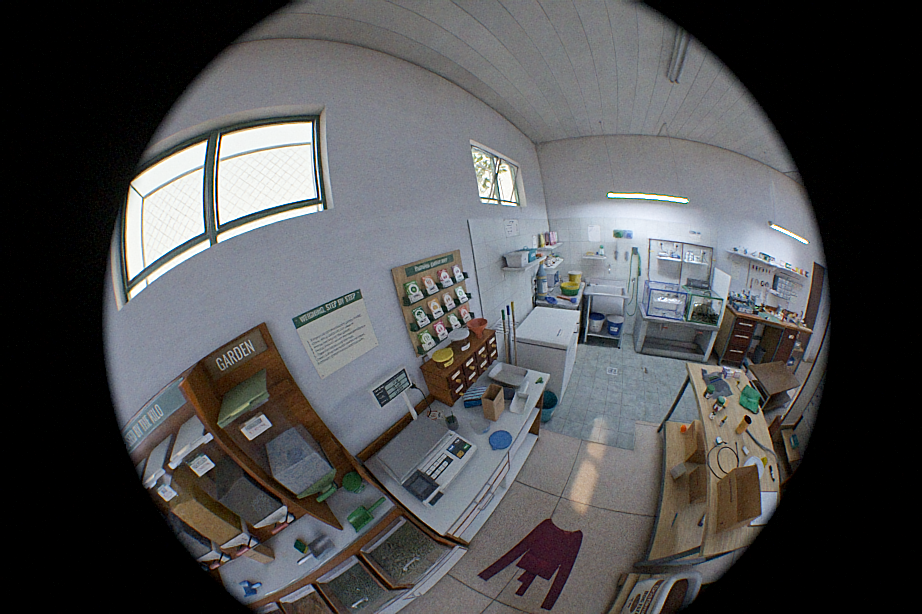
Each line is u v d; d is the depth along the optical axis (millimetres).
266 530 294
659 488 798
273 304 554
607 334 2810
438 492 682
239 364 421
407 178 951
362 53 382
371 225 852
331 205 693
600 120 1436
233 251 385
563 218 2900
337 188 672
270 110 271
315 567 256
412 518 620
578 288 2614
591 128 1712
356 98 545
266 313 533
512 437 962
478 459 873
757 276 868
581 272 2974
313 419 673
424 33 362
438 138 1048
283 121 380
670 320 1984
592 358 2662
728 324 1336
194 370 233
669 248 2000
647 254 2284
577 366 2594
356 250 818
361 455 872
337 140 585
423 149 982
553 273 2759
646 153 1569
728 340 1311
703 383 784
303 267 637
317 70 290
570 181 2546
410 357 1157
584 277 3112
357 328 872
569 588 386
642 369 2141
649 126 1144
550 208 2960
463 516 676
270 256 516
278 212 549
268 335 525
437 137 1040
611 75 568
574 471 1316
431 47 512
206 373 301
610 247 2634
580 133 1937
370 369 949
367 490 749
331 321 765
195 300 275
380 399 847
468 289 1529
